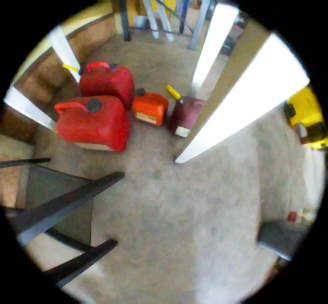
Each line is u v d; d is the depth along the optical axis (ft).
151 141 2.194
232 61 0.337
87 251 0.934
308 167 2.569
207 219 1.894
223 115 0.526
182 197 1.976
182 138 2.261
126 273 1.472
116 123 1.426
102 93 1.700
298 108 2.207
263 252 1.668
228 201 2.007
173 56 3.088
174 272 1.551
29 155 1.750
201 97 2.610
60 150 1.987
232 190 2.071
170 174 2.065
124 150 2.109
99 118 1.216
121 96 1.834
